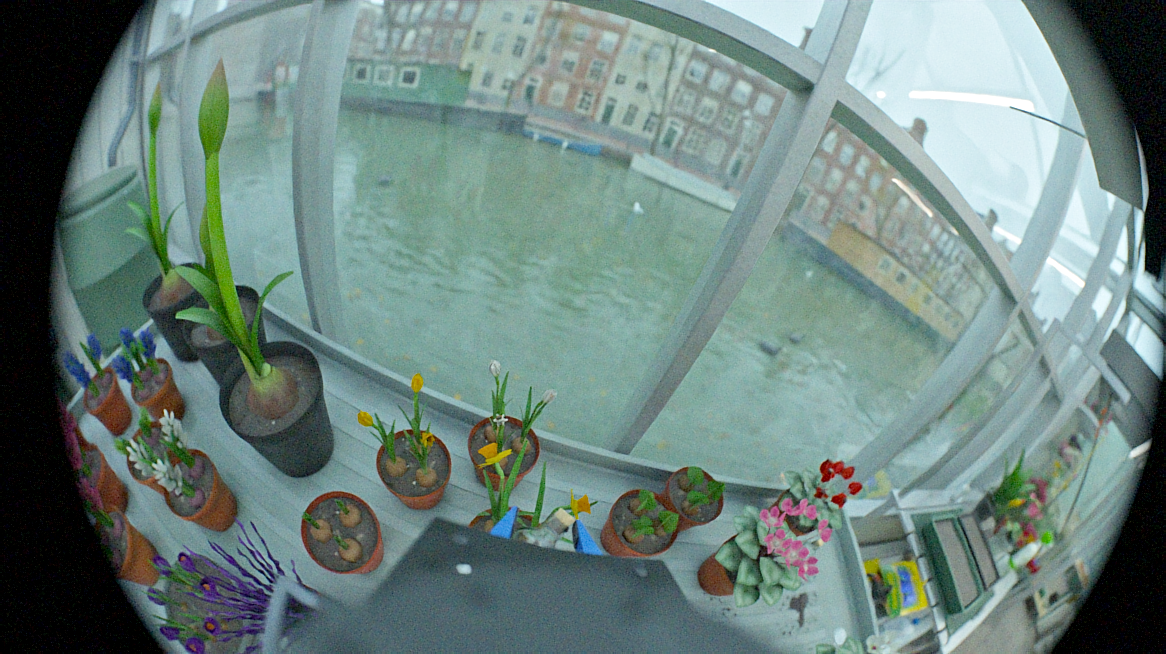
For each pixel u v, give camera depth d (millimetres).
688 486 528
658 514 457
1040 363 488
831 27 244
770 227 381
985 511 567
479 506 473
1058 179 208
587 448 598
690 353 498
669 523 439
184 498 140
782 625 391
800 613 411
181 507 128
